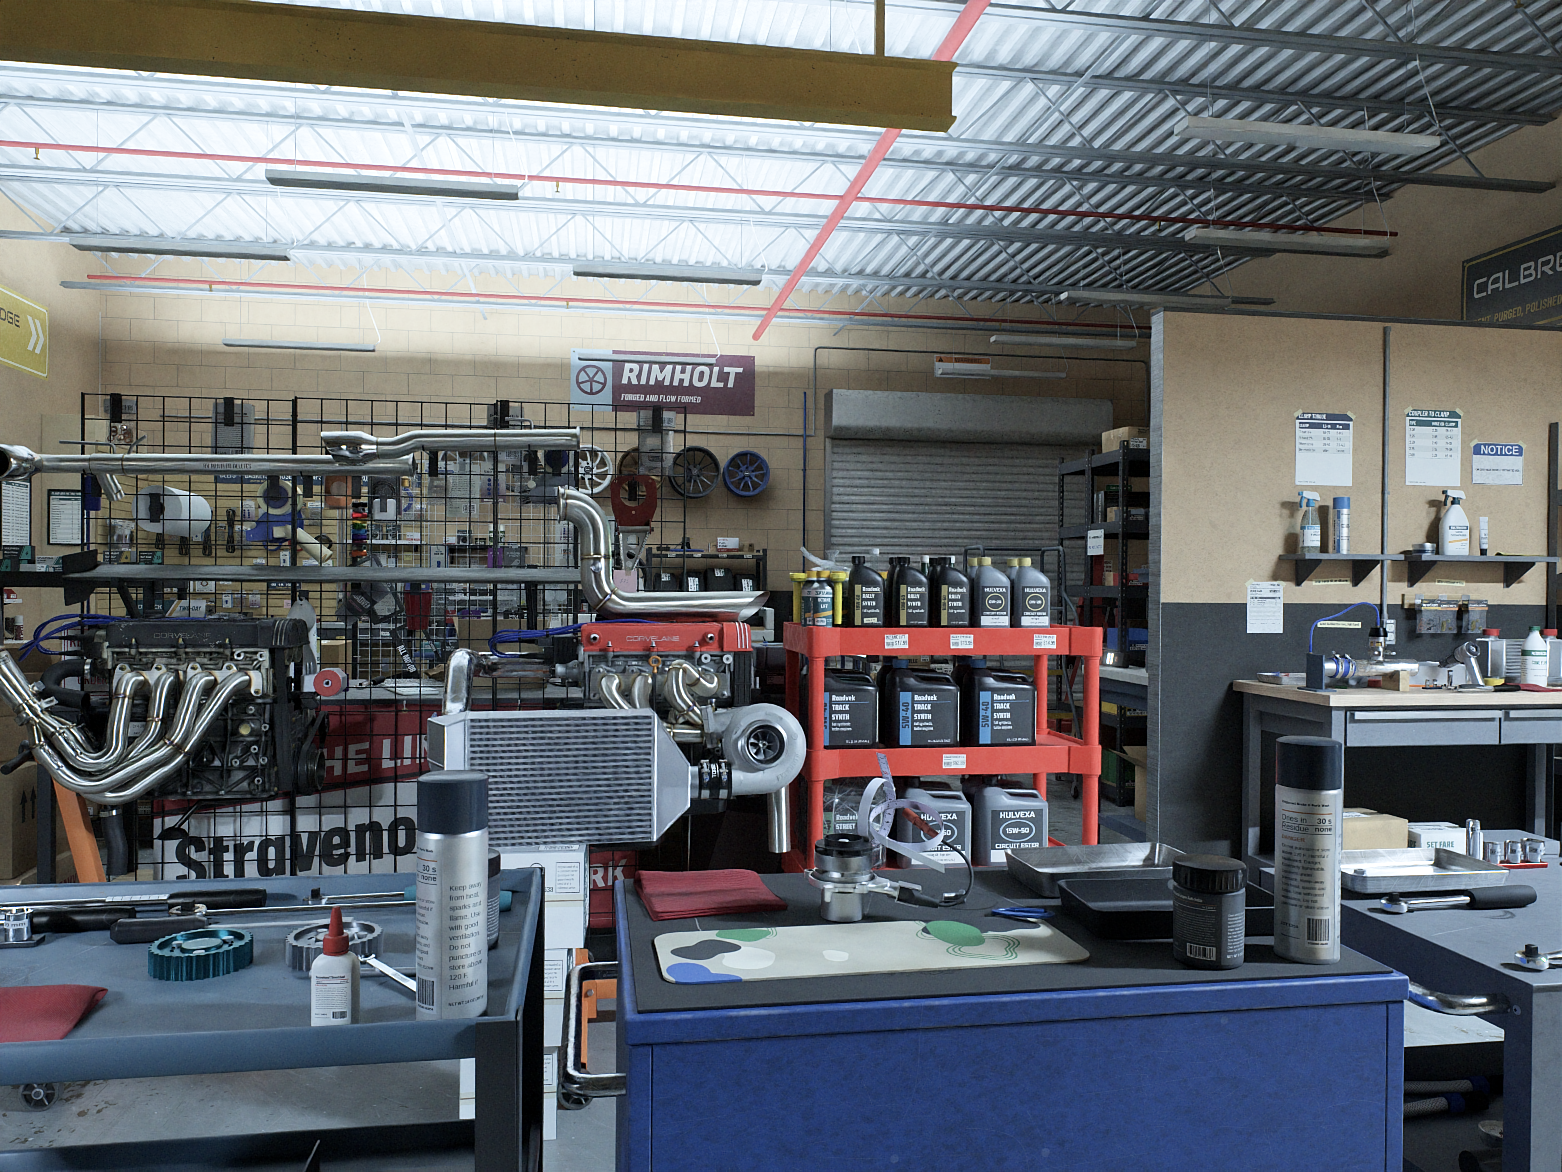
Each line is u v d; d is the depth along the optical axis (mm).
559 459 3751
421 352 10851
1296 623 4761
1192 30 5059
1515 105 6989
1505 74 6515
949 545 11678
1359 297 8773
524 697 3768
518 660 3411
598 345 11124
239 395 10588
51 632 3113
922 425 11236
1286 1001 1164
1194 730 4690
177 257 10488
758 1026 1075
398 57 2807
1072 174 7999
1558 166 6970
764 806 3906
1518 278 7251
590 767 2701
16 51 2658
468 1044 1009
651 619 3281
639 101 2906
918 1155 1104
